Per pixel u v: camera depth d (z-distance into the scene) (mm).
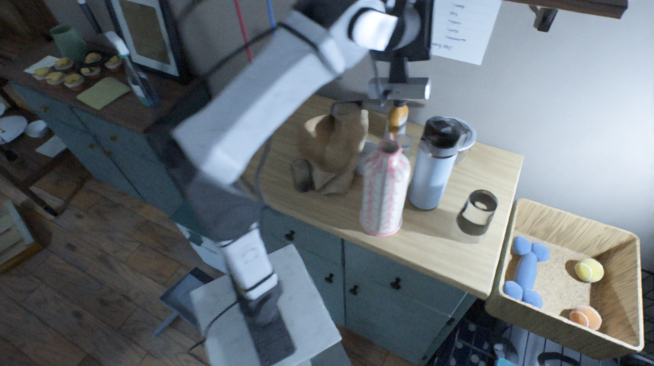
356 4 332
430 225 844
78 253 1855
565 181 994
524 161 1009
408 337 1183
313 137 957
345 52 362
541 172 1009
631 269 901
